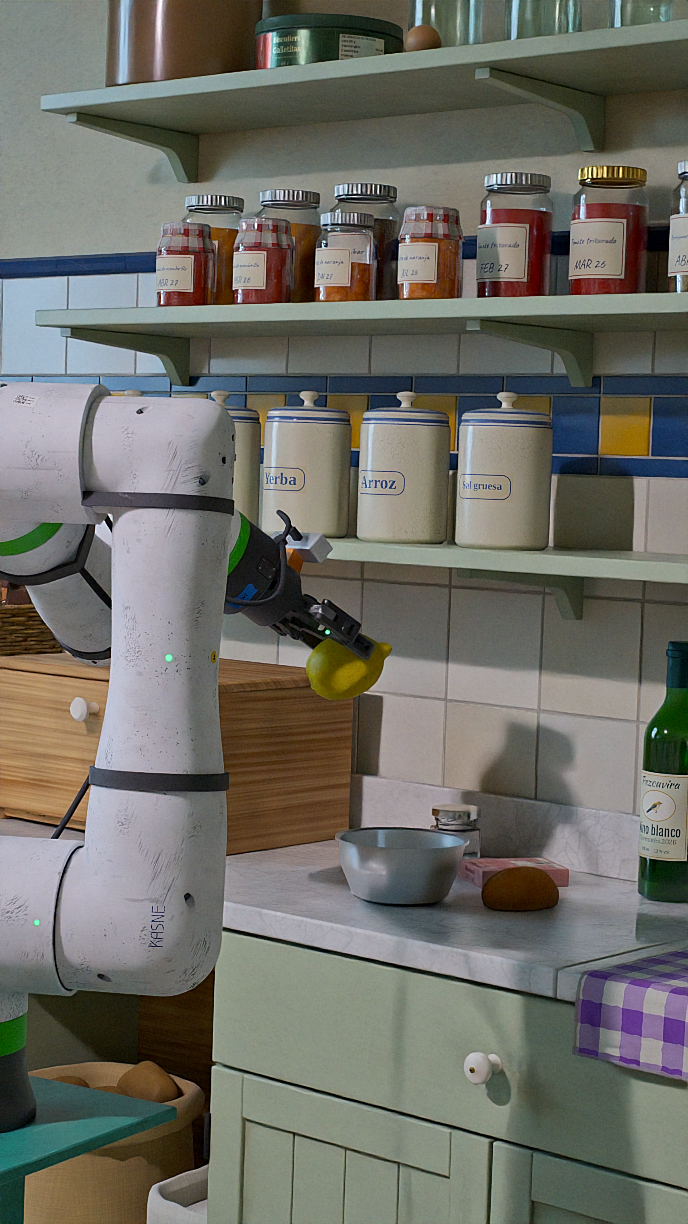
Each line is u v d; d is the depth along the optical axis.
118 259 3.393
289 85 2.843
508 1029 2.343
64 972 1.986
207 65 3.025
